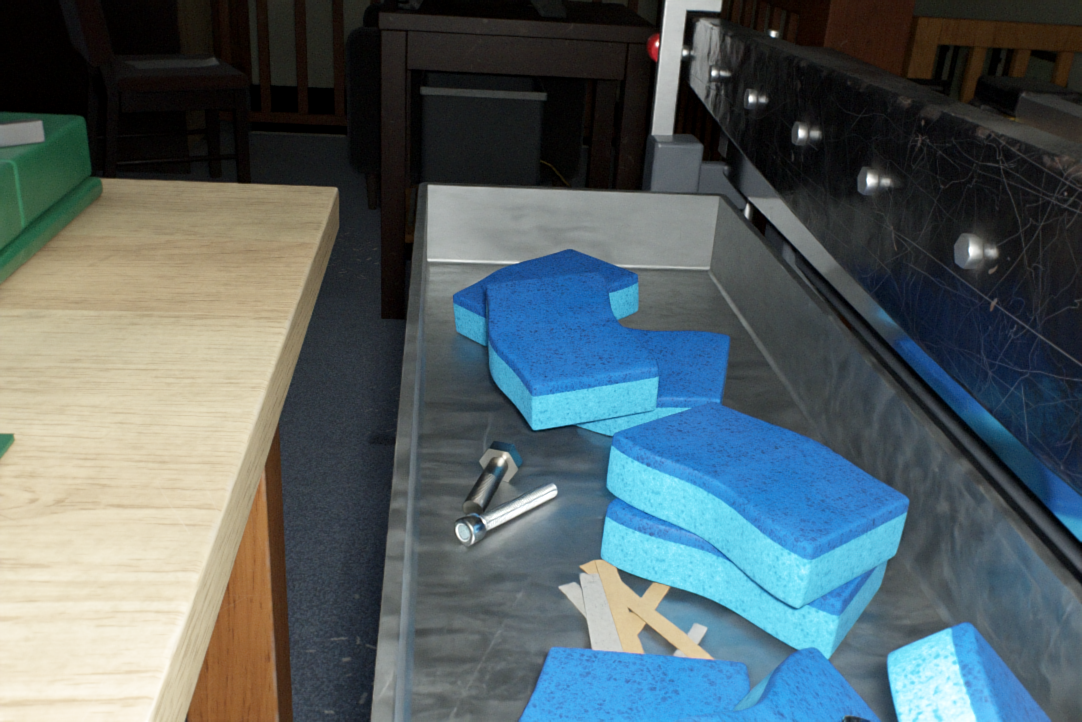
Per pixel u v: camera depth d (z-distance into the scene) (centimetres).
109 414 38.9
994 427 38.5
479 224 75.3
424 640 38.0
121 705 25.5
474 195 74.4
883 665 38.4
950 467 41.3
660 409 52.0
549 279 56.1
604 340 51.1
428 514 45.6
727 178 78.9
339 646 152.0
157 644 27.6
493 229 75.6
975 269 34.3
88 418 38.5
